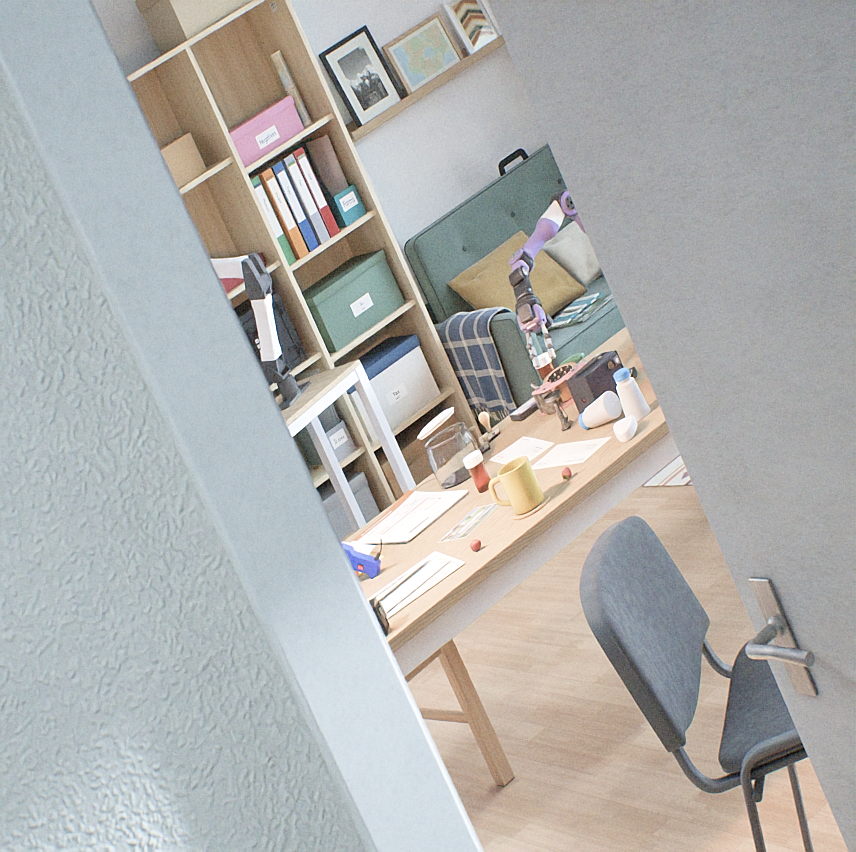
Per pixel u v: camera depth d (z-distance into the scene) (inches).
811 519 91.75
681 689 147.04
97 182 43.41
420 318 299.33
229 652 44.99
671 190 89.16
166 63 289.96
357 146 310.98
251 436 44.85
